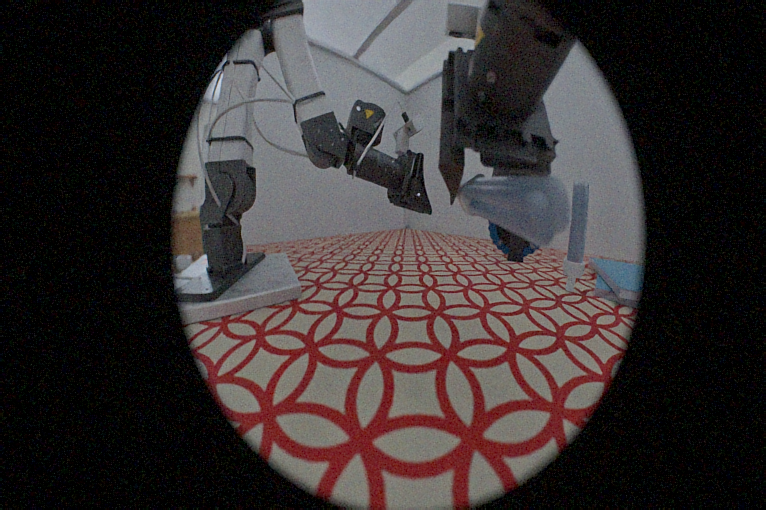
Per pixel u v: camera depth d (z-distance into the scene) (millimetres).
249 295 154
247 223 466
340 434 66
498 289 235
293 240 589
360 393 92
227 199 164
